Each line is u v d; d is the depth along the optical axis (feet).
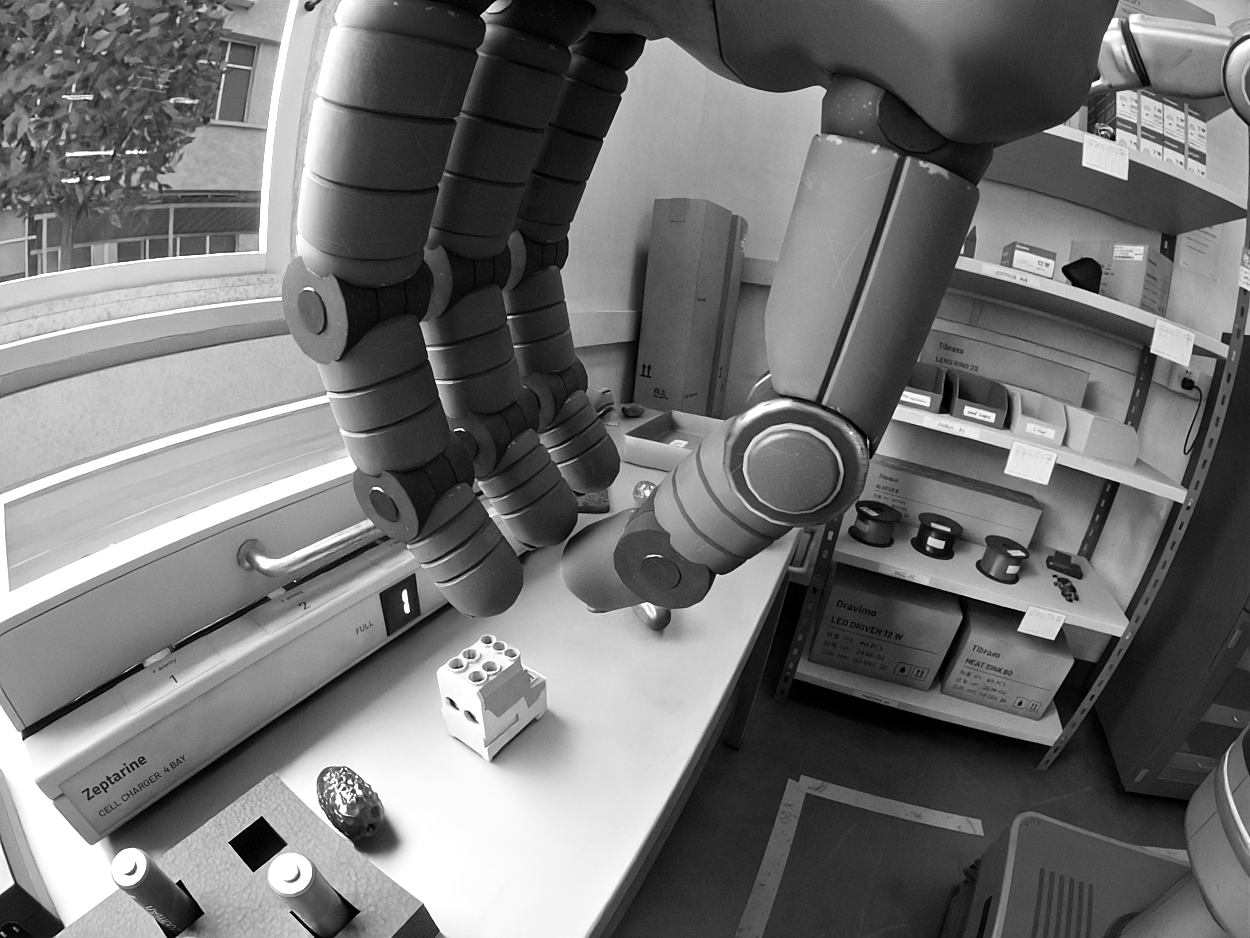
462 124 0.326
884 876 2.744
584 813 0.751
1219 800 0.995
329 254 0.294
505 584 0.465
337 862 0.488
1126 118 2.084
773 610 3.327
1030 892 1.749
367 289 0.326
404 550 1.072
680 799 2.778
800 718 4.240
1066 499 4.169
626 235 3.879
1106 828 2.777
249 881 0.414
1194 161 1.932
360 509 1.020
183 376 1.259
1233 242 2.555
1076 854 1.898
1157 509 3.718
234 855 0.438
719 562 0.466
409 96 0.234
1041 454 2.932
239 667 0.675
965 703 3.908
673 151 4.158
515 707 0.850
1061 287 2.549
